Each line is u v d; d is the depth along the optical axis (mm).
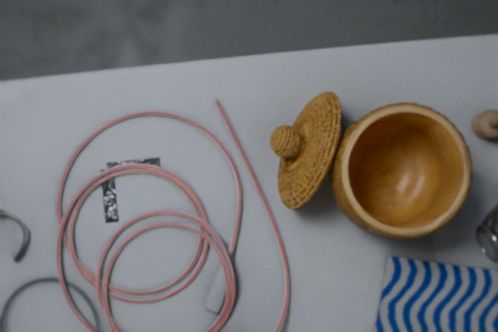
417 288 793
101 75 797
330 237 796
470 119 800
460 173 704
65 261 792
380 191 787
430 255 796
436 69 801
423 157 786
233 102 798
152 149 796
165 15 1522
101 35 1520
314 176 717
